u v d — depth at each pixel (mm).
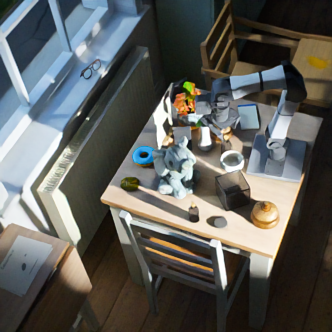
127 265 2566
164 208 2062
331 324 2476
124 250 2446
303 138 2210
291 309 2539
